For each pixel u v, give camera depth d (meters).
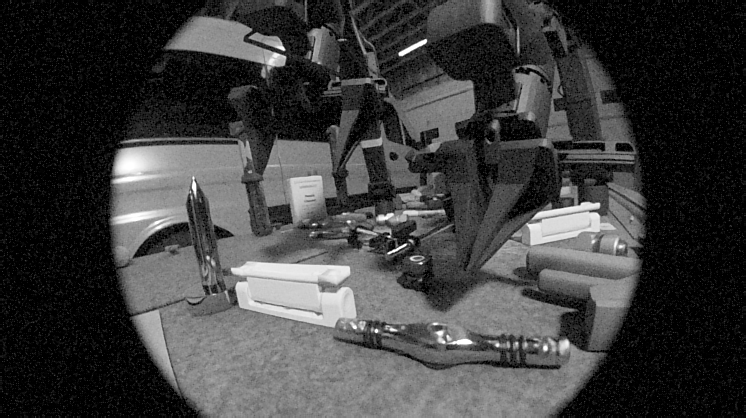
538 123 0.140
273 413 0.104
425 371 0.125
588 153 0.126
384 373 0.128
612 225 0.335
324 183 2.432
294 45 0.210
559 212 0.306
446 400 0.104
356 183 2.774
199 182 1.586
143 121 2.500
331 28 0.233
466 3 0.109
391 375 0.126
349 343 0.159
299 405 0.109
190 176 1.538
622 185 3.729
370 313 0.197
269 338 0.173
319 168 2.374
